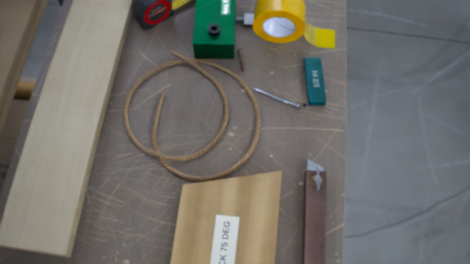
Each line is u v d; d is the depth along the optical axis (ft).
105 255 1.893
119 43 2.218
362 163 5.190
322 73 2.193
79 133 2.014
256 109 2.139
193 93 2.197
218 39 2.163
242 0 2.422
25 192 1.897
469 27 5.964
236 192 1.942
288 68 2.252
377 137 5.318
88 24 2.269
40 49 5.824
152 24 2.323
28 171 1.937
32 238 1.815
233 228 1.880
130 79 2.230
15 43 2.323
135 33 2.339
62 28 2.357
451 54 5.786
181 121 2.139
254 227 1.883
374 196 5.035
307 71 2.197
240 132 2.116
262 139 2.102
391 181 5.103
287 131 2.118
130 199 1.990
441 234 4.858
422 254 4.774
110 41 2.223
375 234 4.866
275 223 1.889
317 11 2.393
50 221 1.846
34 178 1.924
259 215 1.903
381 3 6.109
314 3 2.415
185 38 2.324
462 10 6.079
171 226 1.944
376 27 5.946
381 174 5.137
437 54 5.784
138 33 2.339
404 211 4.965
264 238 1.864
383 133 5.338
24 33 2.358
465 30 5.943
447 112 5.449
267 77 2.232
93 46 2.211
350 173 5.143
